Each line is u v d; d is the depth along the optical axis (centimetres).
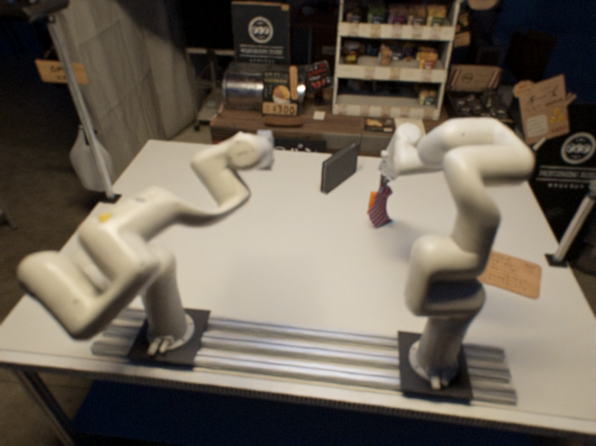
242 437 161.9
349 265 147.6
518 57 483.9
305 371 113.3
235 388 114.6
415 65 241.6
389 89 263.6
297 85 239.6
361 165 196.6
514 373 117.6
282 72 238.1
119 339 123.5
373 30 229.4
